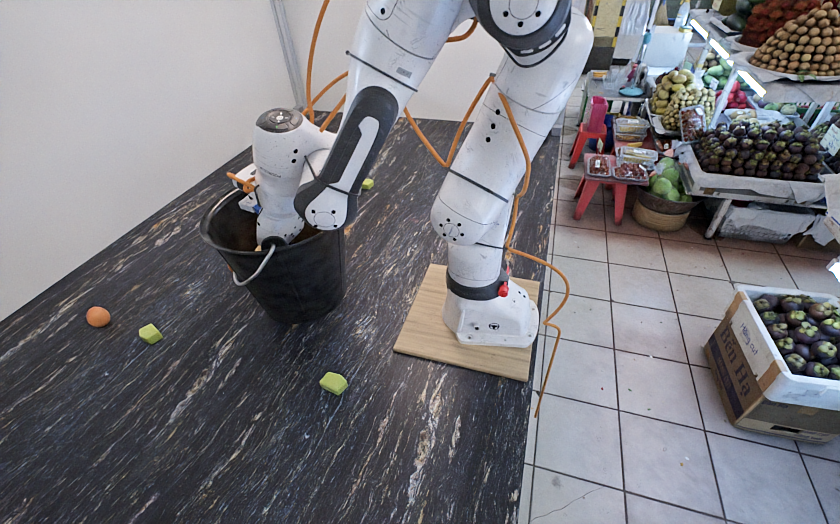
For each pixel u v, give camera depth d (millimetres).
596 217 2505
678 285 2027
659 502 1295
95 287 1068
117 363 874
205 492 665
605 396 1583
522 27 409
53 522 641
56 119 1030
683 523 1247
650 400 1562
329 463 692
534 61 489
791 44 1781
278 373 837
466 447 703
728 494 1303
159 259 1147
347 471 681
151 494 667
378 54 488
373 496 650
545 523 1263
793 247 2209
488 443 707
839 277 1147
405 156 1579
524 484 1352
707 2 5761
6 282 985
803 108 3068
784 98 1789
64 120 1048
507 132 558
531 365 825
